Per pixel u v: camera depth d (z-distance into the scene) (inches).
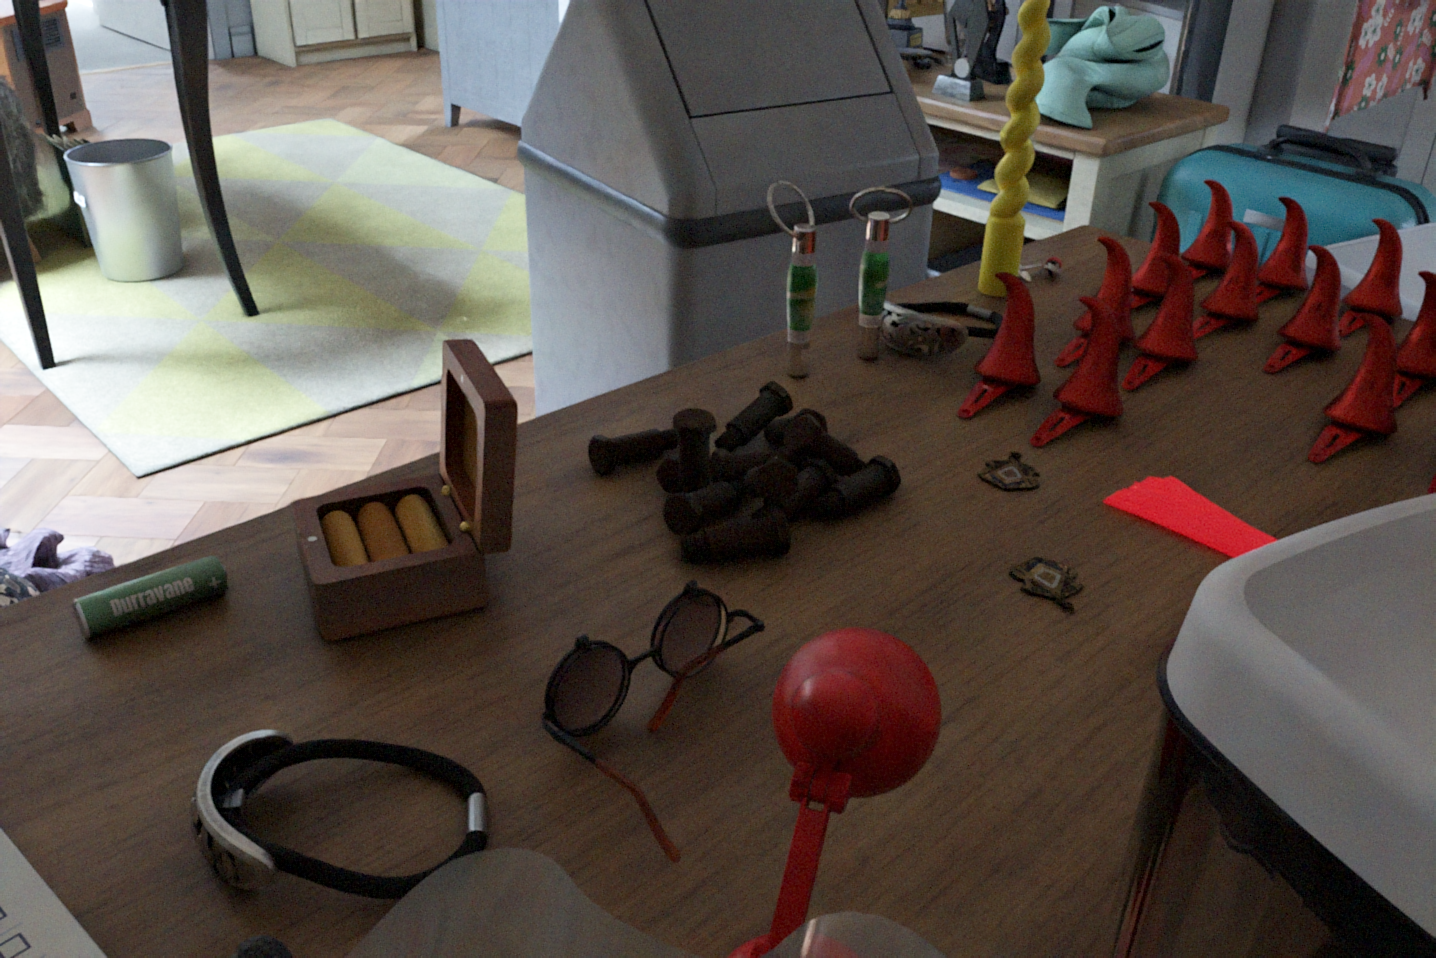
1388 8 77.05
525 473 20.67
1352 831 6.57
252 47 194.71
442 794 14.11
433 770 14.26
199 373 90.86
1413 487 21.07
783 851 13.50
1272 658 7.09
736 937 12.47
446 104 156.27
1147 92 76.42
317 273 109.56
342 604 16.25
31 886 12.54
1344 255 52.61
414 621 16.86
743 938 12.46
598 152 50.68
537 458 21.13
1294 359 25.34
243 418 84.73
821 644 11.01
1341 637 8.19
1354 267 51.65
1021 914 12.81
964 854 13.53
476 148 148.60
